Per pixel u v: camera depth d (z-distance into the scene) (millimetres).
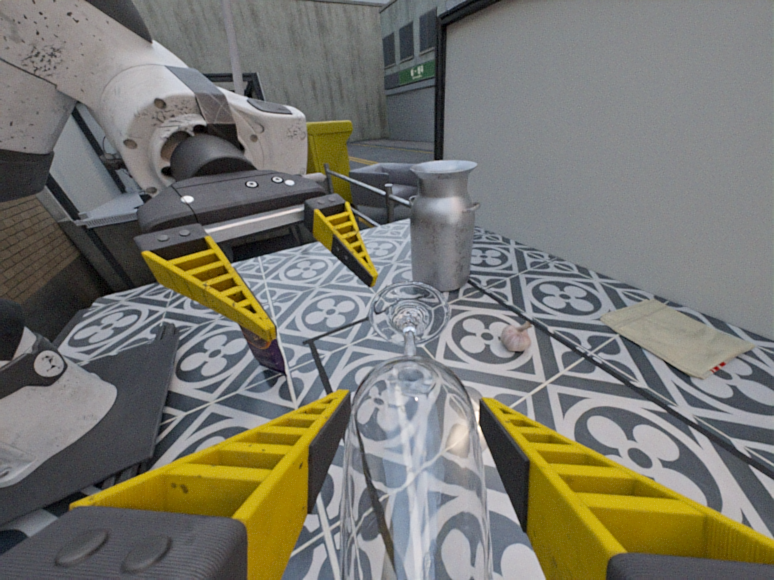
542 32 660
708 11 441
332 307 683
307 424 74
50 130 177
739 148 458
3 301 349
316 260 922
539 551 53
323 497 339
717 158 483
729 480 323
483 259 841
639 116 555
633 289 655
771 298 480
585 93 623
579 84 628
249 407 455
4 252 1728
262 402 462
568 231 762
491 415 83
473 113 918
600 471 54
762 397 406
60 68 159
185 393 490
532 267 778
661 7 483
